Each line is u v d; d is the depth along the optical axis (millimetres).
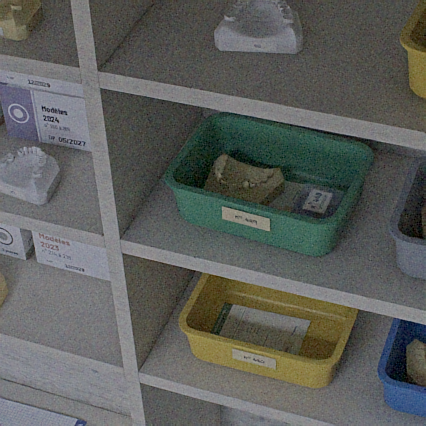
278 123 1152
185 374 1235
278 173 1137
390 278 1050
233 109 950
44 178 1157
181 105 1195
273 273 1063
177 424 1422
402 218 1045
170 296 1292
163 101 1143
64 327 1298
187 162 1126
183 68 976
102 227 1125
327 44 995
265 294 1308
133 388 1264
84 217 1138
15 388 1753
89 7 938
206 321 1287
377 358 1239
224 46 991
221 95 945
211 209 1089
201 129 1150
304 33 1011
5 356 1728
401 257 1036
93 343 1277
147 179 1147
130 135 1080
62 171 1197
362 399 1195
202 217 1103
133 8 1023
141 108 1092
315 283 1050
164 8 1056
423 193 1117
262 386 1217
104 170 1056
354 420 1174
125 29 1017
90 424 1692
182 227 1120
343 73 959
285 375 1207
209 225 1107
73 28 1037
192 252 1091
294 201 1135
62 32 1033
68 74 995
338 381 1217
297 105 926
